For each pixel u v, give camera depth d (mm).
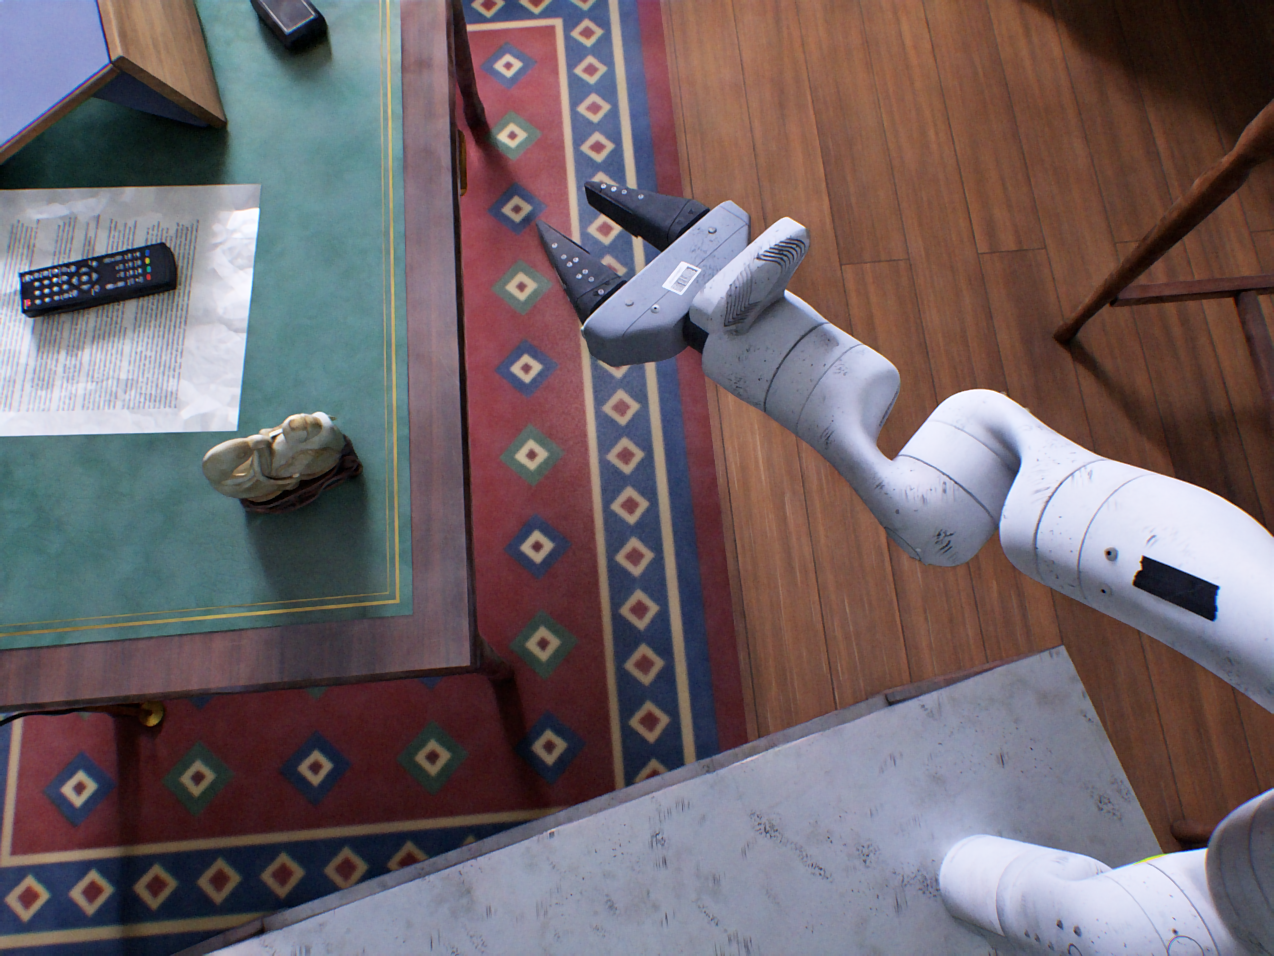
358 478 949
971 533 510
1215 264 1860
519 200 1907
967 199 1906
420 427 965
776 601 1673
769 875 895
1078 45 2012
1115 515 411
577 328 1824
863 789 917
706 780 920
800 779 920
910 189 1913
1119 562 404
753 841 904
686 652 1645
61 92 963
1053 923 647
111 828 1568
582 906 888
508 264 1865
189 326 998
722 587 1680
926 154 1937
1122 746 1599
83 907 1533
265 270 1017
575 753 1597
